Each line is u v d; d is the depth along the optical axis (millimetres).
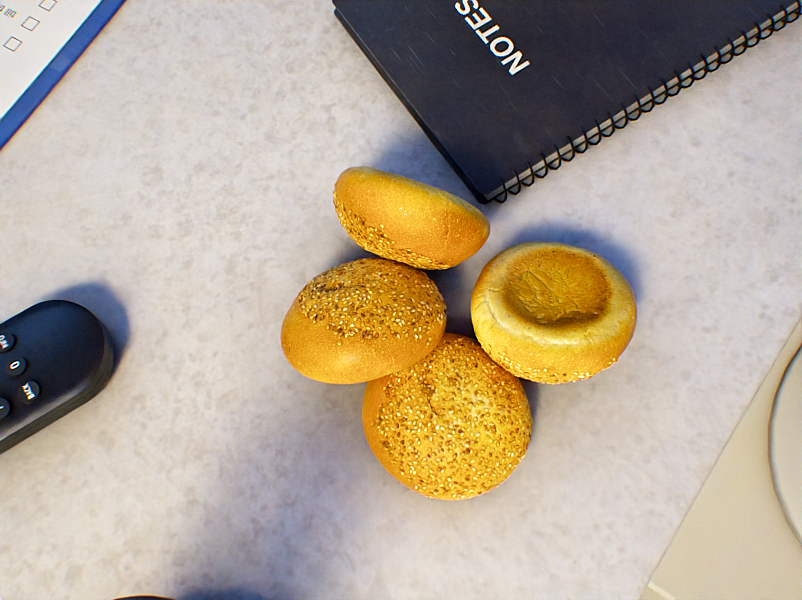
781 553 508
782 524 514
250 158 450
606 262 386
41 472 393
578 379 363
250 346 409
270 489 383
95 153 457
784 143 431
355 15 465
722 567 507
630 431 382
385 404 364
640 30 449
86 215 443
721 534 513
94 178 451
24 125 466
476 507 374
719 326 398
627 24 451
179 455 392
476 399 357
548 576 361
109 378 408
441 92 443
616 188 428
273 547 373
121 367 410
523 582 361
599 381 392
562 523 369
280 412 396
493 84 443
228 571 371
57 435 399
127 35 485
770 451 525
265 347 409
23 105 467
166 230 437
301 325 363
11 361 390
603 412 386
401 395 361
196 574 372
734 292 403
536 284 374
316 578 367
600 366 355
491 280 375
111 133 461
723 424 381
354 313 353
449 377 362
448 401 356
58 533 382
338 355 350
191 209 440
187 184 446
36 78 472
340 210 380
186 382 405
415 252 367
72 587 373
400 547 370
